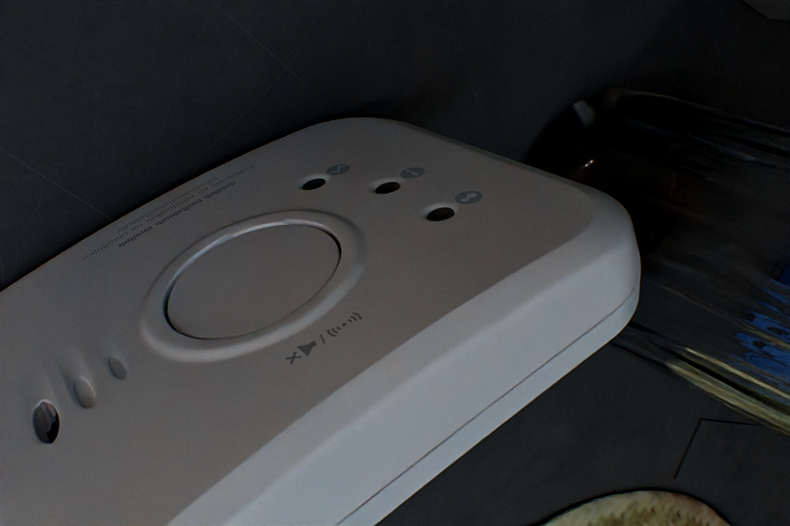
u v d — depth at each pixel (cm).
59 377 14.0
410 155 17.3
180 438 11.7
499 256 13.2
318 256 14.4
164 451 11.6
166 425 12.0
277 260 14.7
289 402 11.5
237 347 12.8
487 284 12.6
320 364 12.0
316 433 11.1
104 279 16.0
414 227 14.5
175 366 13.1
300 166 17.9
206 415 11.9
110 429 12.4
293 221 15.7
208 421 11.8
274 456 10.9
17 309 16.3
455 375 11.9
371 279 13.4
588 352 13.6
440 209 15.1
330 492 11.3
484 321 12.1
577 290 12.9
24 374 14.5
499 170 15.9
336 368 11.8
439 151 17.2
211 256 15.5
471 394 12.3
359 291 13.2
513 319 12.3
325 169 17.5
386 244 14.2
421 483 12.4
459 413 12.2
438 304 12.4
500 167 16.1
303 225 15.7
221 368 12.6
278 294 13.8
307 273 14.1
